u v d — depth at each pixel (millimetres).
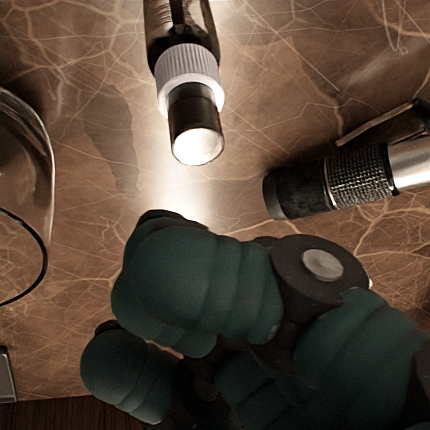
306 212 316
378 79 291
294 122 306
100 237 363
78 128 288
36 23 238
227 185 340
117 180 323
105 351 97
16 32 240
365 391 54
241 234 383
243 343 83
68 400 567
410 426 50
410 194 375
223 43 260
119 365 97
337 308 57
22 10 233
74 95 271
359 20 260
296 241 65
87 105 277
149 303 60
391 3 256
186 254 59
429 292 495
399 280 469
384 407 52
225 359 95
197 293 58
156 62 185
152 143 304
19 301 410
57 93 268
